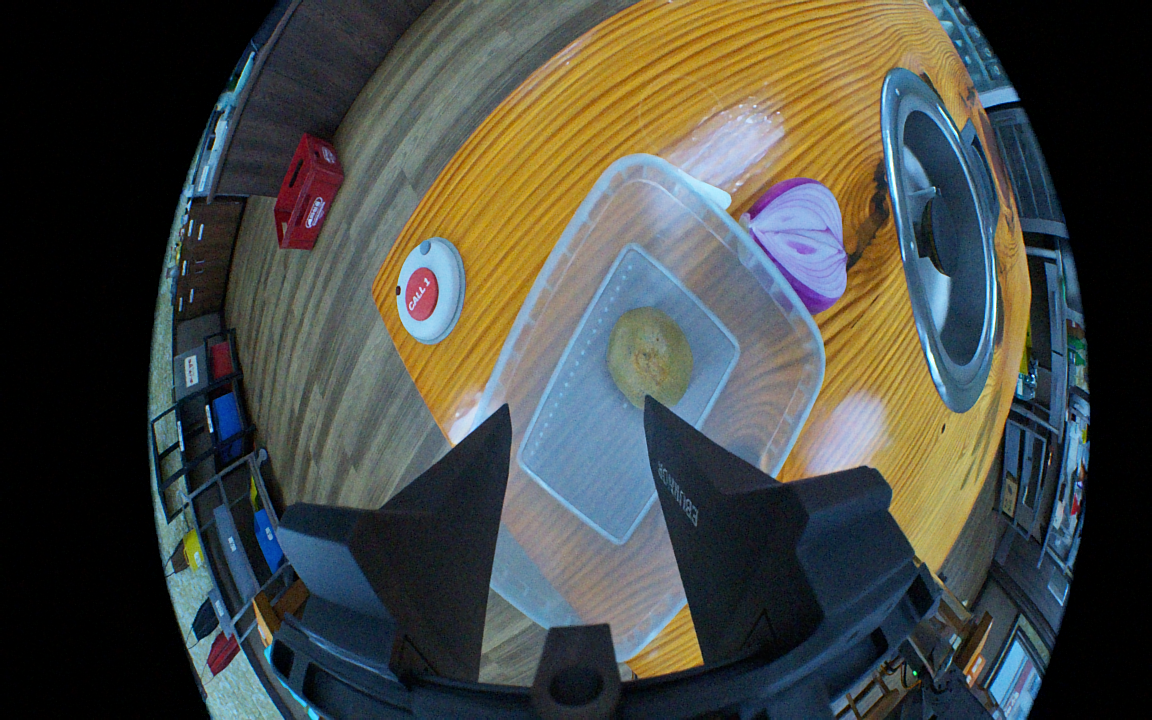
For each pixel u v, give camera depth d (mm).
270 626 436
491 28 658
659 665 261
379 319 893
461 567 66
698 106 166
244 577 542
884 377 201
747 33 145
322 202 711
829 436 212
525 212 185
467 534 71
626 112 169
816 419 210
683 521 84
